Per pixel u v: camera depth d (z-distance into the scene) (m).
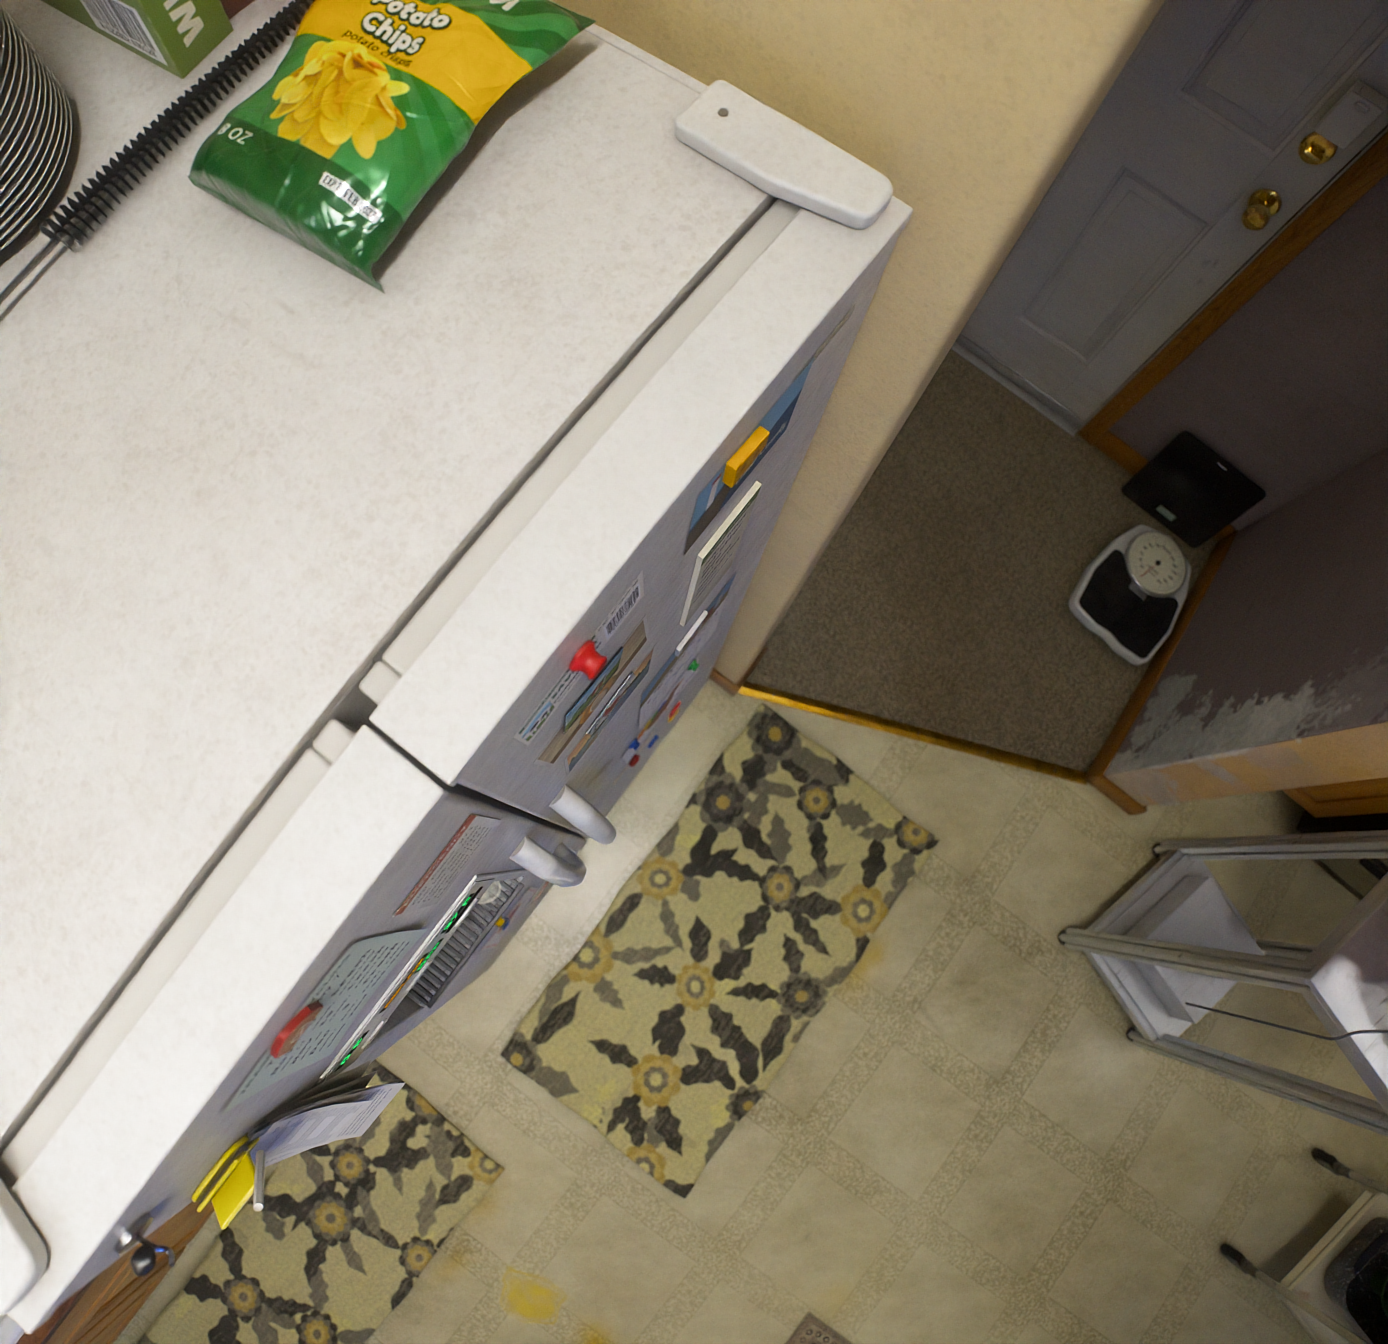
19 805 0.465
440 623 0.499
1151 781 1.991
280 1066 0.557
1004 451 2.409
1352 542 1.663
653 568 0.594
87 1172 0.427
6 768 0.469
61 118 0.527
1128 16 0.395
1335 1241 1.818
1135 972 1.988
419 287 0.531
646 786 2.214
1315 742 1.418
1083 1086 2.076
